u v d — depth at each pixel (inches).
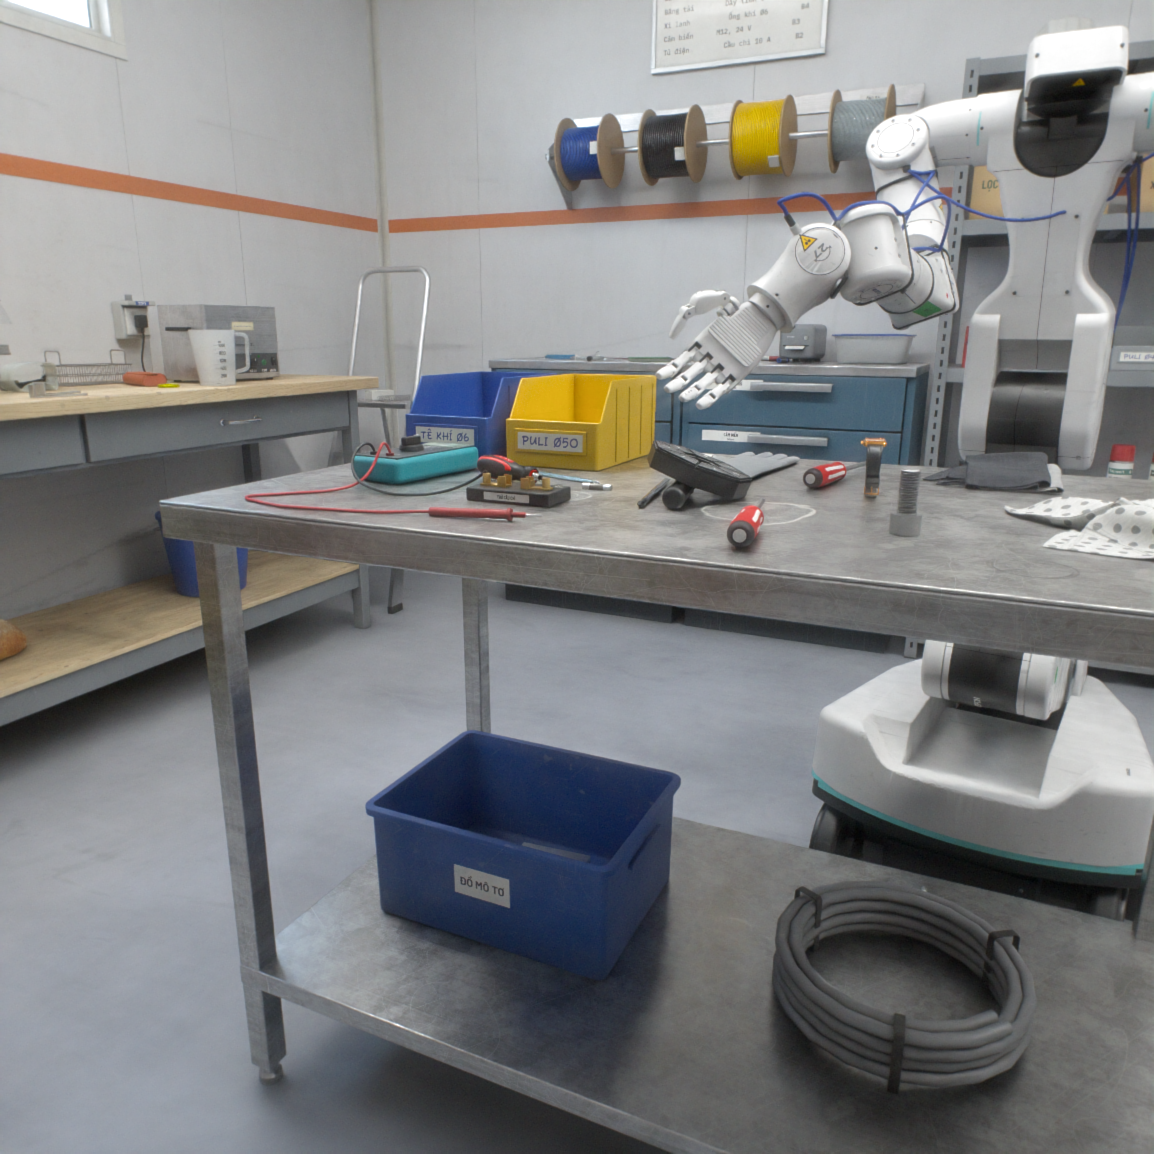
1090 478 48.89
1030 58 50.94
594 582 33.04
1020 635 27.25
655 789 56.46
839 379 112.15
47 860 72.92
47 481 106.99
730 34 125.62
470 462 50.62
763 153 118.00
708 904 54.75
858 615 29.20
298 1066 52.59
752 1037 44.45
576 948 48.22
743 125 117.57
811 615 29.86
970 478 45.70
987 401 58.03
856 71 120.69
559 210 142.79
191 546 108.31
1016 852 57.51
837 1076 42.14
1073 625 26.57
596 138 127.25
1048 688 57.01
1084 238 53.20
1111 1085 41.68
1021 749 66.38
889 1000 46.93
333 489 44.07
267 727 97.44
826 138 124.15
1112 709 65.87
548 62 138.00
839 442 113.95
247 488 45.04
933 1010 46.25
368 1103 50.09
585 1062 42.90
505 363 131.24
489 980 48.29
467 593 66.00
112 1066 52.55
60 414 81.72
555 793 59.81
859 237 43.51
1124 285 56.61
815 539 34.35
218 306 104.56
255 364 109.76
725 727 97.77
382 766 88.80
